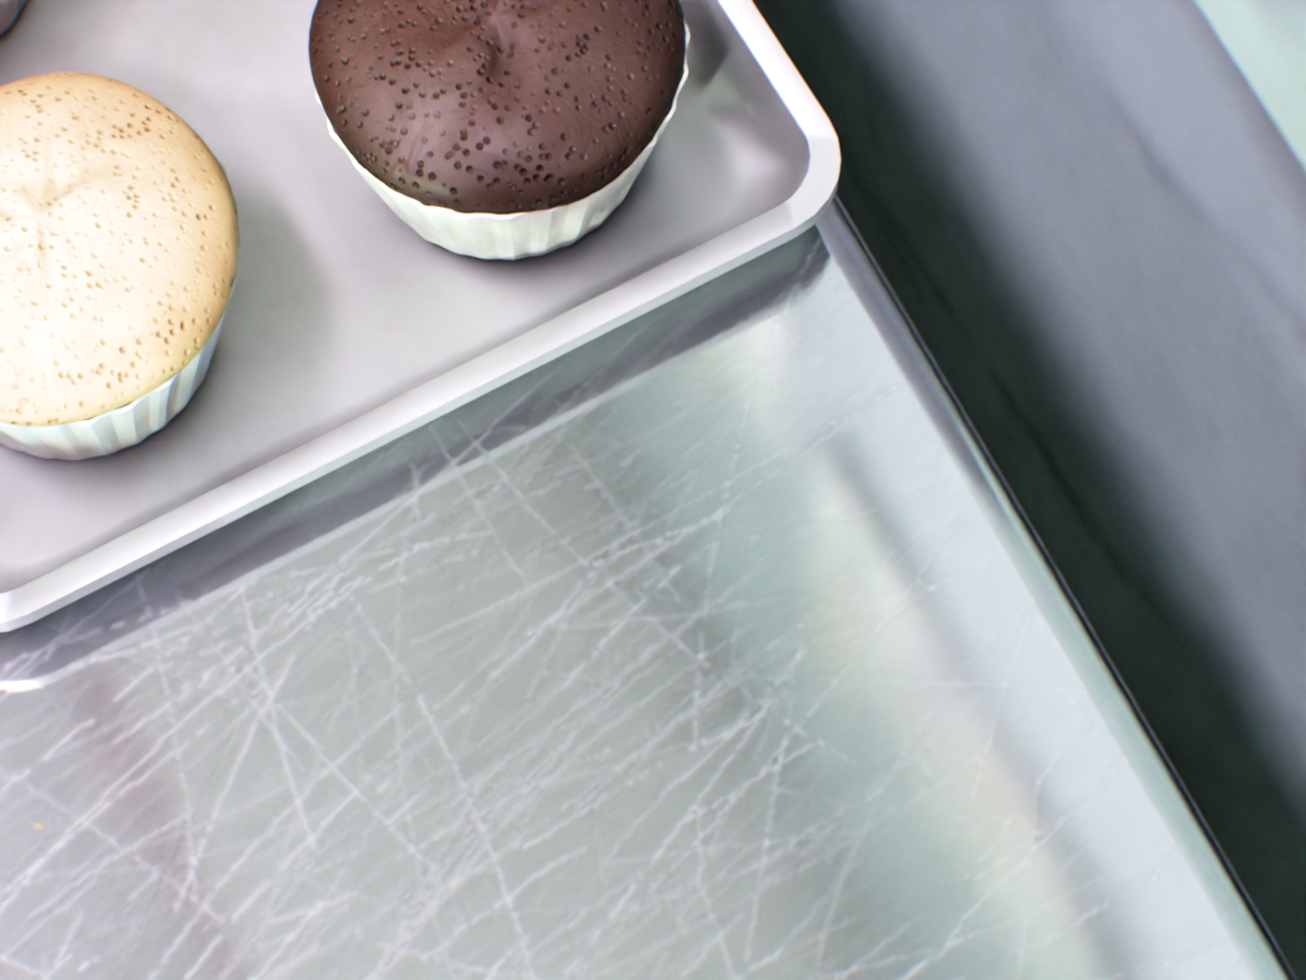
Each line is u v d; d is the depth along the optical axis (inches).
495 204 23.55
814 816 23.37
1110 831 23.26
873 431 24.49
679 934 23.07
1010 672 23.74
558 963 23.02
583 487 24.38
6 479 24.48
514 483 24.41
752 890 23.18
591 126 23.53
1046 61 30.93
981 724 23.59
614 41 23.72
